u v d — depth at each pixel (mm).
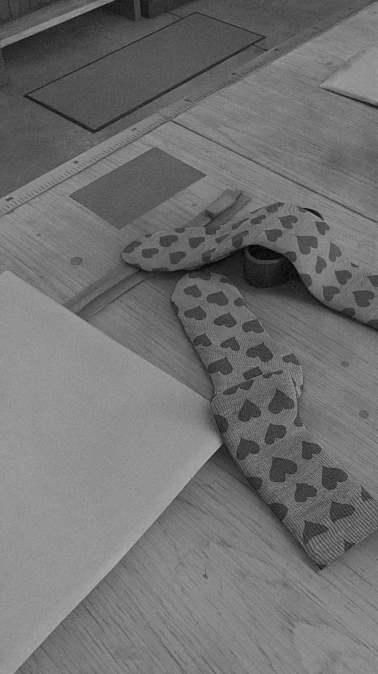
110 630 425
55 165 2343
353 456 508
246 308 605
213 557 456
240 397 498
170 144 807
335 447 513
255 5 3240
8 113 2592
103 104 2614
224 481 495
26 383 537
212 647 417
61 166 777
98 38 3027
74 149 2410
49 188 750
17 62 2882
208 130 826
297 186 743
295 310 613
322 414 534
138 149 801
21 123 2539
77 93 2677
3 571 431
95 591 442
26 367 549
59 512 462
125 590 442
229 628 424
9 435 505
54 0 2889
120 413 516
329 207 716
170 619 429
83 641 421
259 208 674
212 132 823
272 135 816
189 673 407
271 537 465
